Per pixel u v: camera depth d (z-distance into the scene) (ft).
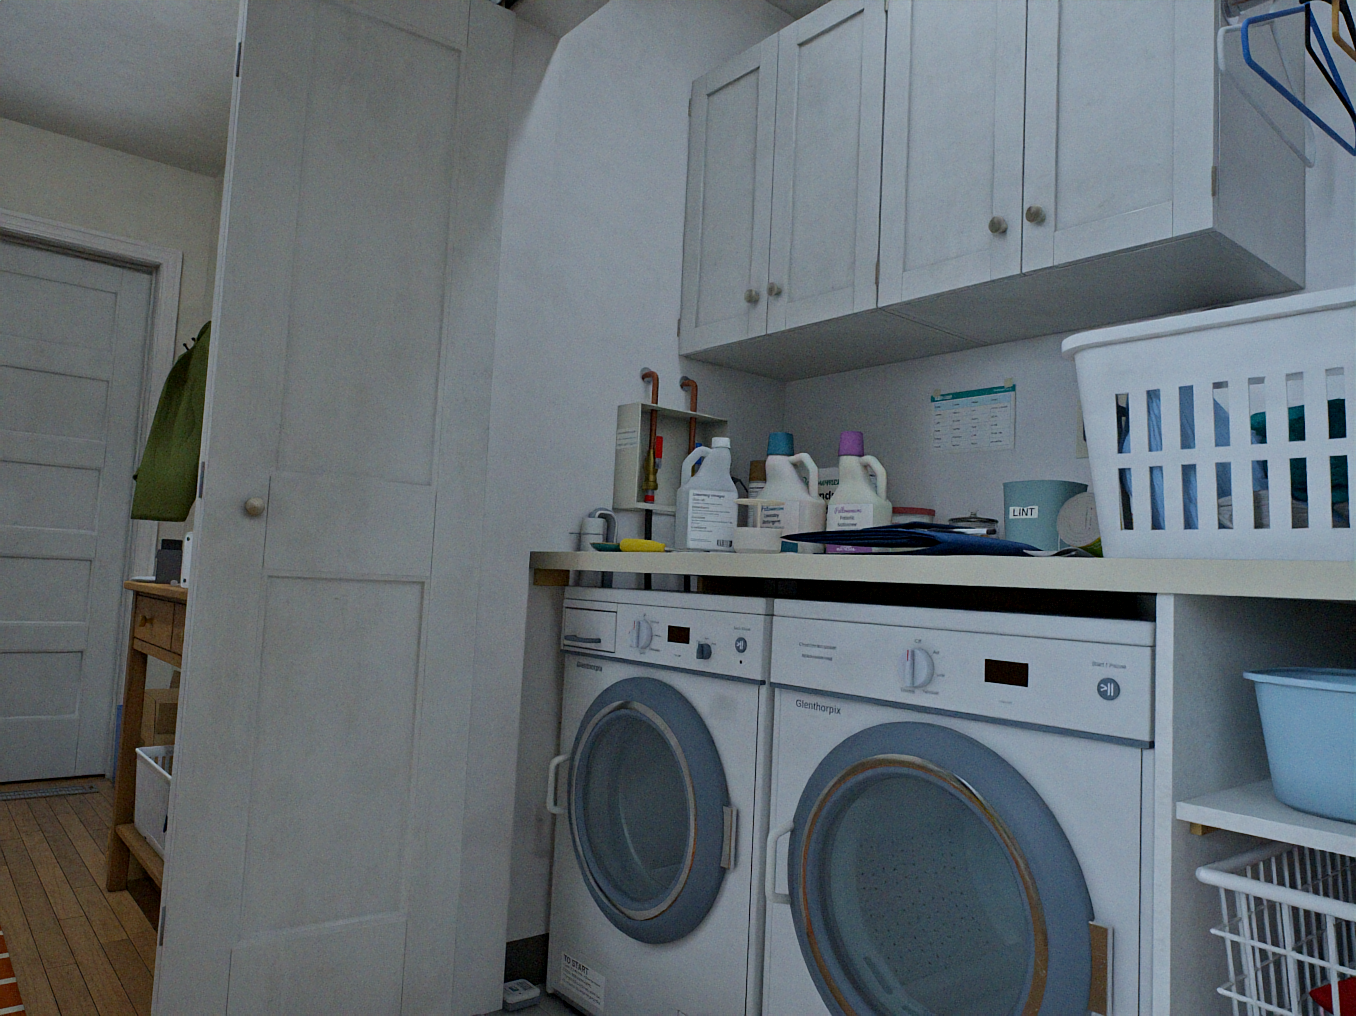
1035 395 6.560
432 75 5.964
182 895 4.971
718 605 5.347
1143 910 3.486
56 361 11.985
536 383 6.549
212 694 5.086
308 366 5.466
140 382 12.577
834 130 6.551
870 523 6.173
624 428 7.152
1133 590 3.441
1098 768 3.658
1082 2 5.197
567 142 7.023
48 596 11.891
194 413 10.865
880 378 7.620
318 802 5.418
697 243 7.564
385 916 5.597
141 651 7.937
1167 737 3.364
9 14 9.201
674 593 5.662
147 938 7.115
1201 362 3.434
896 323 6.414
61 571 11.985
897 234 6.014
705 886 5.166
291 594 5.370
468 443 5.985
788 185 6.818
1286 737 3.281
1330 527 3.145
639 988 5.650
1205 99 4.621
